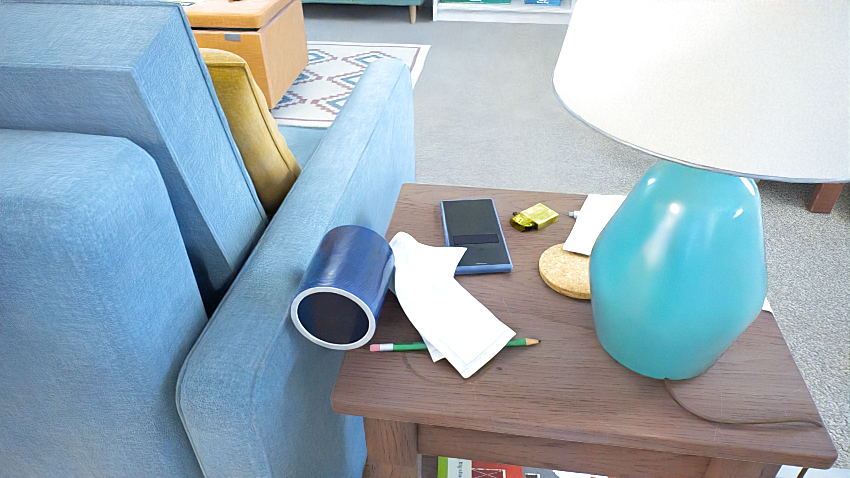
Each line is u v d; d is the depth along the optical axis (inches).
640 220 19.83
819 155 13.35
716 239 18.59
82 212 17.74
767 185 76.74
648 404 21.46
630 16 14.38
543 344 23.88
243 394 21.40
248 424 21.82
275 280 25.44
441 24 133.78
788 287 60.68
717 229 18.50
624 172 79.76
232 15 84.49
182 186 24.04
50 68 19.92
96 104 21.02
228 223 28.04
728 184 18.51
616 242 20.77
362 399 21.75
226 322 23.41
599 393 21.88
